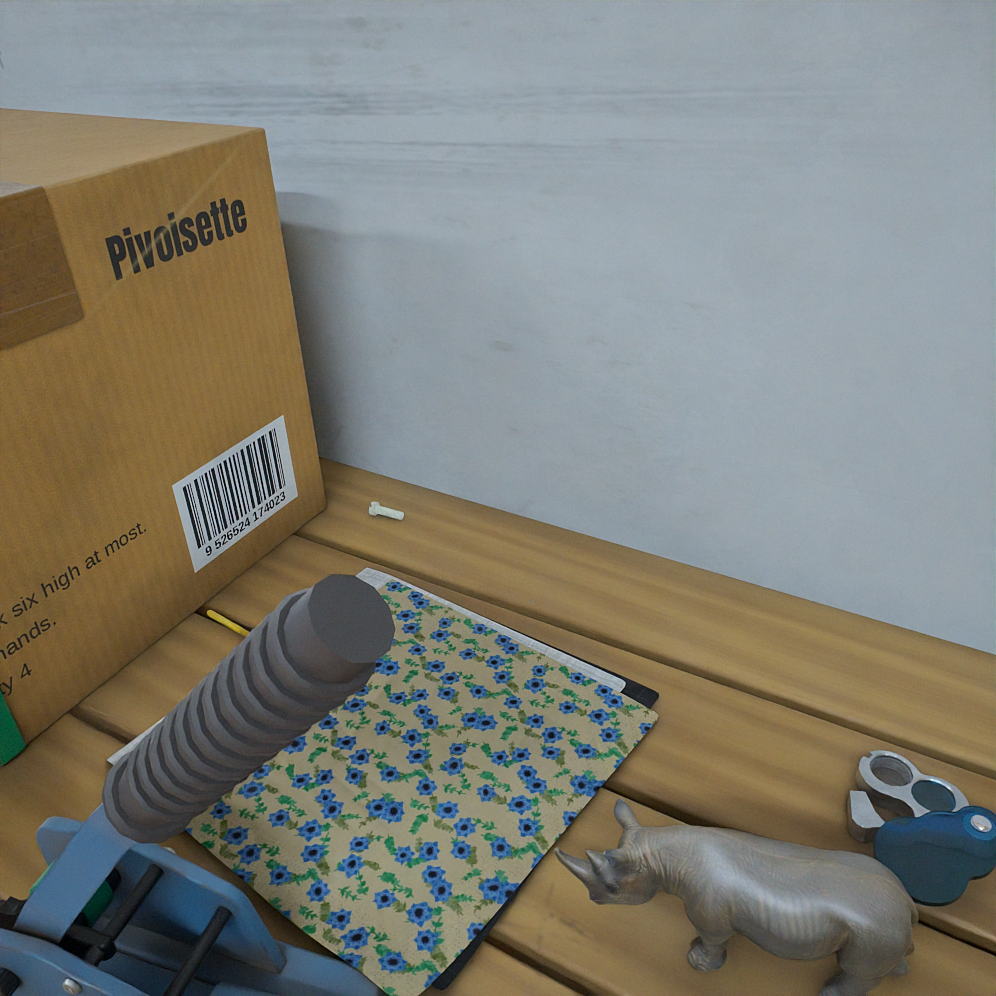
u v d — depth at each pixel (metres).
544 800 0.409
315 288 0.633
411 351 0.615
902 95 0.395
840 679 0.473
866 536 0.507
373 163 0.557
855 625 0.509
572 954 0.352
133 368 0.457
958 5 0.370
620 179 0.480
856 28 0.392
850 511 0.504
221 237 0.489
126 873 0.337
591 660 0.492
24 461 0.414
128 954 0.351
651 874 0.334
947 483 0.468
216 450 0.523
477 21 0.478
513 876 0.377
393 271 0.590
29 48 0.665
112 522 0.468
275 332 0.544
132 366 0.456
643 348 0.522
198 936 0.345
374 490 0.651
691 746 0.438
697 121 0.445
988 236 0.404
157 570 0.504
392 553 0.584
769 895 0.315
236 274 0.505
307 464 0.602
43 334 0.408
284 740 0.210
